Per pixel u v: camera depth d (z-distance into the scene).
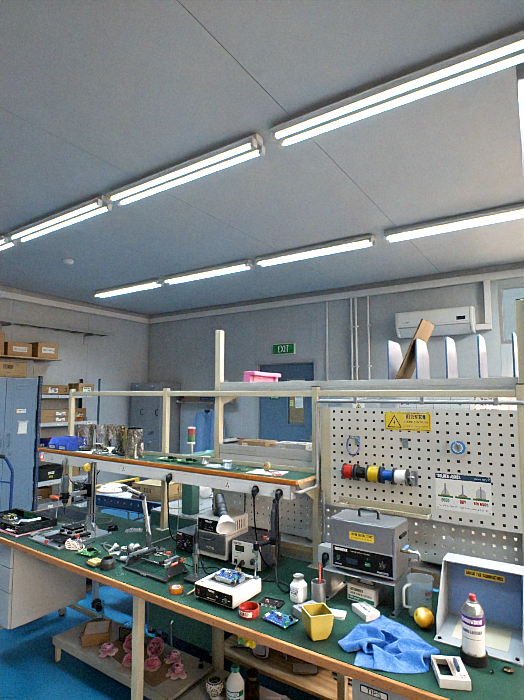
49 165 2.714
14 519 2.751
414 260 4.590
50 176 2.852
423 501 1.861
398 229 3.711
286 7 1.597
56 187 3.004
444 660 1.330
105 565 2.049
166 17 1.641
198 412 6.765
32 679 2.449
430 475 1.854
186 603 1.729
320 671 2.276
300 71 1.919
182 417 7.126
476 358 4.779
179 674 2.268
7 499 5.182
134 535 2.574
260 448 2.400
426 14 1.620
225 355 6.731
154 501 3.114
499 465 1.714
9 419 5.250
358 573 1.736
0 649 2.737
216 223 3.634
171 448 6.954
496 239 3.957
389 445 1.961
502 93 2.043
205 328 7.001
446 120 2.253
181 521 2.745
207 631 2.566
